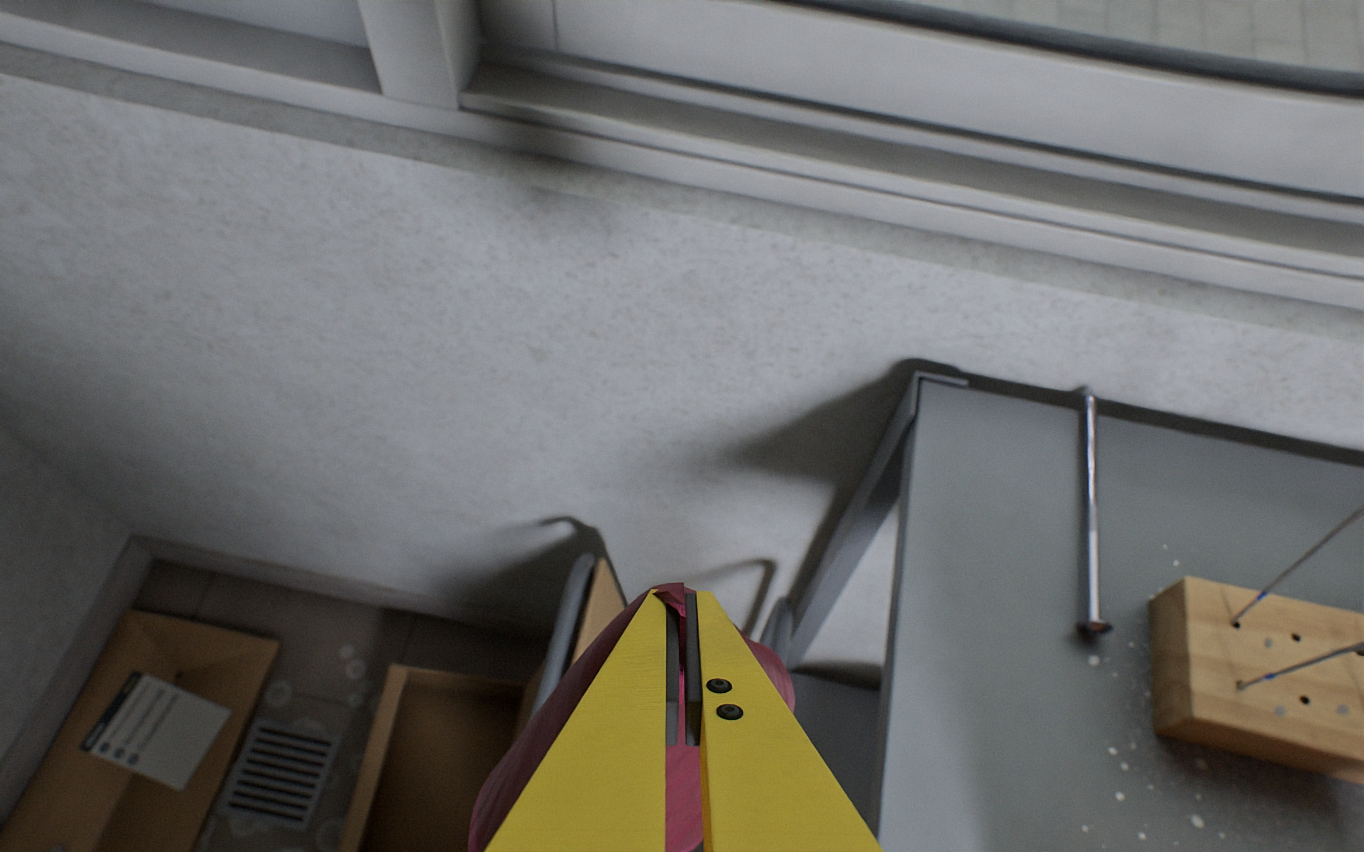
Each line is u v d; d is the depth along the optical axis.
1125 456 0.613
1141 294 0.560
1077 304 0.568
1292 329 0.554
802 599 1.030
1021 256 0.569
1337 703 0.504
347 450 0.974
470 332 0.732
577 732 0.125
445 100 0.561
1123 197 0.564
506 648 1.397
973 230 0.565
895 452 0.725
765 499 0.878
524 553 1.133
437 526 1.113
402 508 1.085
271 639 1.368
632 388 0.755
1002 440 0.613
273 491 1.120
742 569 1.038
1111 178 0.567
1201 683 0.504
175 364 0.883
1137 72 0.516
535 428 0.849
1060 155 0.563
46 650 1.261
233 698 1.328
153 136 0.609
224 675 1.342
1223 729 0.501
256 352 0.831
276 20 0.585
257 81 0.580
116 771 1.280
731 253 0.591
